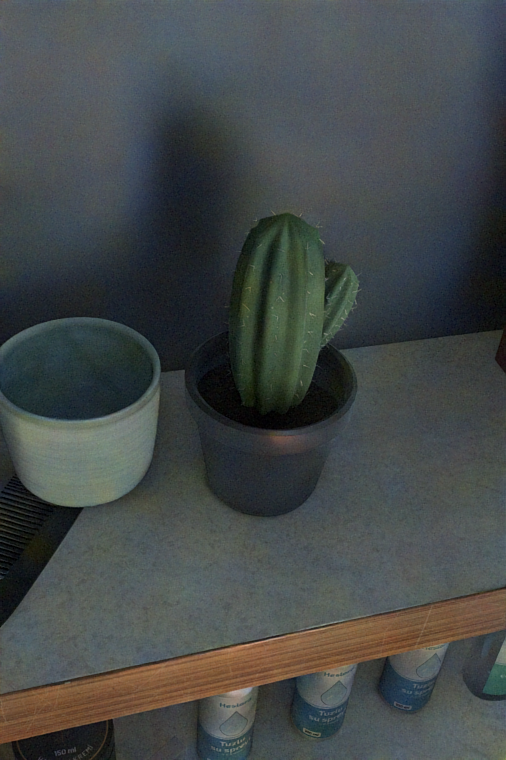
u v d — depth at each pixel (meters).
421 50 0.482
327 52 0.467
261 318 0.417
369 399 0.572
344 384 0.473
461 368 0.604
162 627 0.433
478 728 0.736
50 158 0.462
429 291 0.598
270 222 0.403
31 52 0.425
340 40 0.465
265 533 0.482
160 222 0.505
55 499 0.469
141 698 0.434
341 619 0.445
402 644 0.473
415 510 0.503
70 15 0.419
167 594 0.448
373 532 0.489
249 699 0.634
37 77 0.433
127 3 0.423
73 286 0.516
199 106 0.466
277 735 0.718
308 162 0.507
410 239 0.565
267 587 0.456
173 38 0.440
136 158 0.475
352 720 0.733
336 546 0.479
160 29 0.435
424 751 0.718
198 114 0.469
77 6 0.417
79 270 0.510
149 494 0.497
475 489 0.519
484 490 0.519
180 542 0.473
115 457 0.452
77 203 0.483
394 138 0.513
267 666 0.448
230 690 0.453
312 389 0.479
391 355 0.608
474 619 0.478
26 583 0.442
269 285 0.403
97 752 0.635
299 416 0.460
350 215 0.539
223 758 0.679
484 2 0.474
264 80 0.467
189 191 0.497
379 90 0.490
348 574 0.466
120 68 0.442
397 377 0.591
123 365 0.498
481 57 0.495
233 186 0.503
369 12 0.460
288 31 0.454
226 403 0.462
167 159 0.481
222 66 0.456
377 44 0.472
